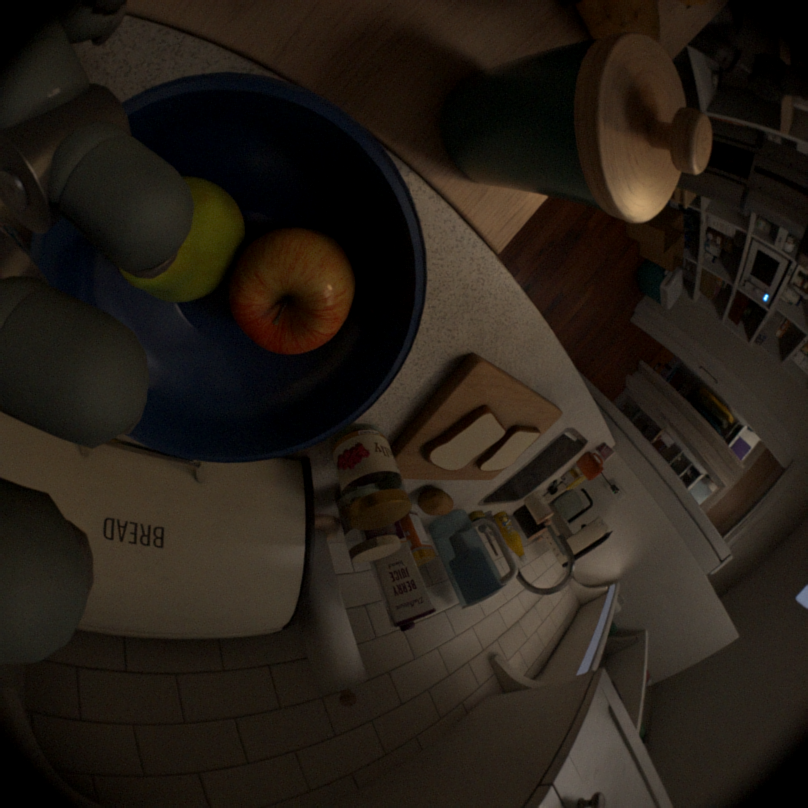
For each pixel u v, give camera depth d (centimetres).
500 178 13.0
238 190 11.3
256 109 6.4
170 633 17.4
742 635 42.8
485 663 49.9
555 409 44.9
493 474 55.0
